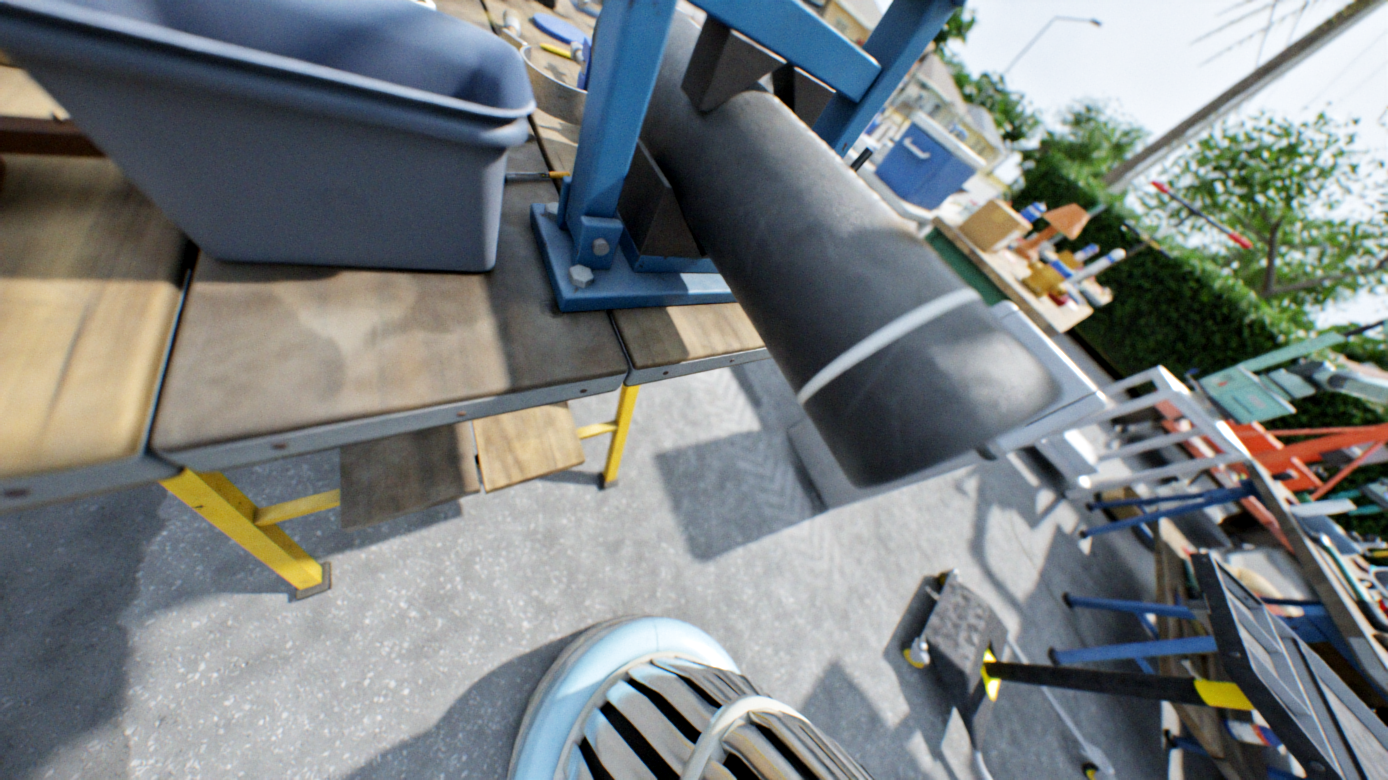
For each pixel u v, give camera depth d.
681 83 0.249
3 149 0.161
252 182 0.171
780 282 0.202
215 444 0.161
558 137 0.458
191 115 0.142
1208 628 0.686
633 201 0.305
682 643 0.657
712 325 0.369
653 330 0.327
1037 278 1.293
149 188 0.157
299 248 0.208
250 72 0.132
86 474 0.142
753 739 0.310
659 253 0.319
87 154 0.178
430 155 0.189
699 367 0.361
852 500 1.189
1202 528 2.100
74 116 0.130
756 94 0.244
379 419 0.200
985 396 0.144
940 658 1.018
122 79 0.126
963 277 1.365
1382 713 1.429
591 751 0.476
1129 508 2.239
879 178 1.571
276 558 0.540
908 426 0.156
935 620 1.102
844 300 0.177
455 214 0.225
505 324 0.263
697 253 0.343
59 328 0.153
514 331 0.263
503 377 0.239
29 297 0.154
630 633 0.639
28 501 0.140
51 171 0.186
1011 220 1.249
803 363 0.199
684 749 0.353
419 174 0.196
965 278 1.360
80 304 0.161
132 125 0.137
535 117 0.463
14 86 0.202
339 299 0.219
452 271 0.269
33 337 0.148
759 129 0.225
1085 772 1.107
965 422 0.144
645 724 0.407
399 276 0.247
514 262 0.302
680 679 0.462
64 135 0.169
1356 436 2.548
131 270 0.178
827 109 0.317
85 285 0.166
